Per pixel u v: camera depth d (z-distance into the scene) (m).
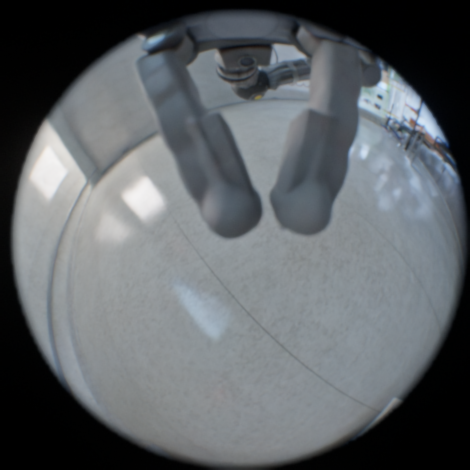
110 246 0.272
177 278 0.204
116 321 0.168
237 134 0.488
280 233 0.218
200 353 0.142
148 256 0.234
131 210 0.329
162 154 0.532
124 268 0.229
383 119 1.311
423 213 0.164
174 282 0.201
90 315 0.172
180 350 0.145
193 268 0.210
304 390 0.091
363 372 0.073
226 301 0.178
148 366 0.126
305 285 0.172
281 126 0.514
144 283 0.206
